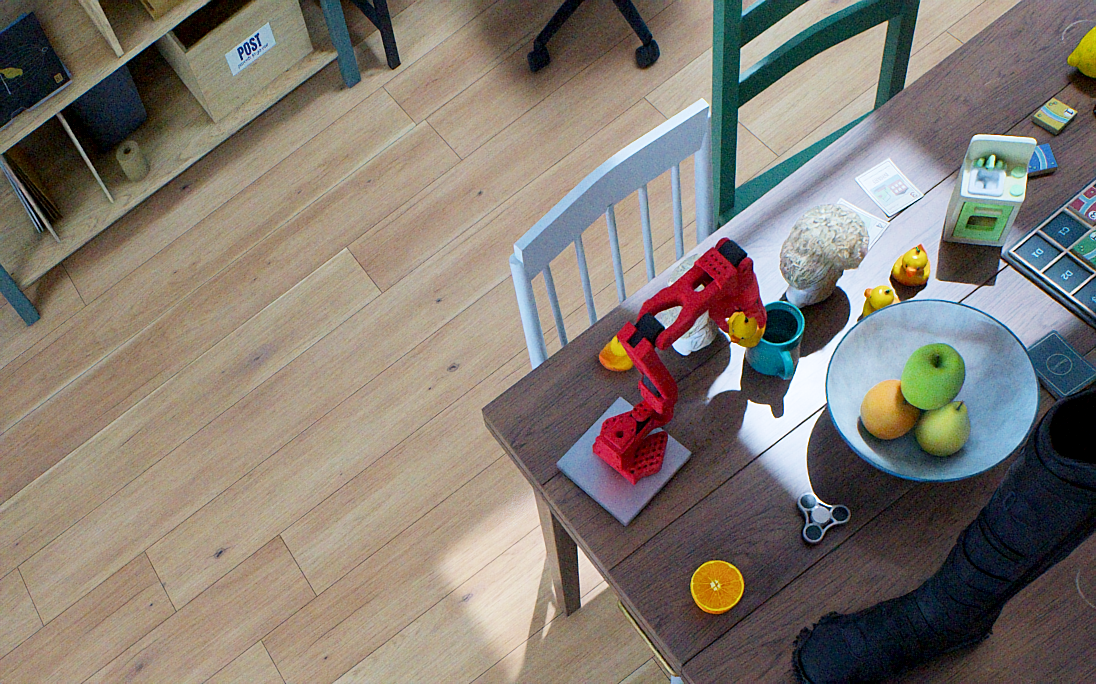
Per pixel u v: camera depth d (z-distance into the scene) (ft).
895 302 4.904
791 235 4.797
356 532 8.034
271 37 9.225
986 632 4.211
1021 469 3.255
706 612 4.631
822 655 4.233
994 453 4.389
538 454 5.129
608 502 4.898
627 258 8.350
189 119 9.623
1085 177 4.956
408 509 7.996
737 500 4.788
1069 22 5.293
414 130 9.421
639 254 8.336
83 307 9.621
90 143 9.835
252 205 9.572
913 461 4.597
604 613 7.305
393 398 8.407
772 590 4.595
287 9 9.124
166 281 9.486
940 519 4.528
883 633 4.125
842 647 4.203
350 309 8.848
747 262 4.195
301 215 9.378
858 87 8.410
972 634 4.158
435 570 7.749
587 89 9.100
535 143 9.020
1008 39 5.345
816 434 4.812
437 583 7.706
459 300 8.603
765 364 4.898
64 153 9.873
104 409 9.108
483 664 7.385
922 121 5.291
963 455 4.509
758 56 8.773
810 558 4.606
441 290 8.686
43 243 9.492
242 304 9.163
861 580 4.515
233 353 8.985
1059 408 3.152
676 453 4.904
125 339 9.349
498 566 7.636
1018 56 5.293
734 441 4.899
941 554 4.472
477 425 8.121
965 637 4.159
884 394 4.514
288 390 8.694
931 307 4.625
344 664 7.650
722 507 4.794
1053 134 5.082
